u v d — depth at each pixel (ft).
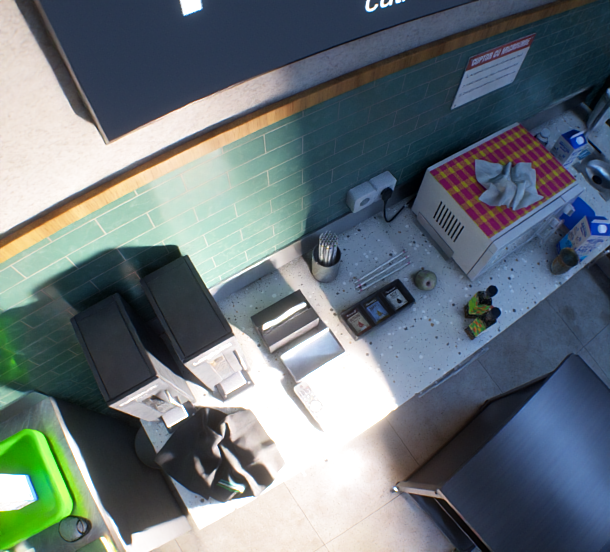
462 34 3.417
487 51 3.845
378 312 4.946
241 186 3.578
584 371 4.732
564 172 4.830
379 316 4.926
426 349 4.846
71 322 3.445
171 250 3.745
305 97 3.049
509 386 7.574
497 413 5.939
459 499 4.172
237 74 2.407
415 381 4.695
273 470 4.259
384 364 4.772
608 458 4.306
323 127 3.533
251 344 4.845
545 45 4.369
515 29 3.797
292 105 3.046
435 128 4.603
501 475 4.266
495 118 5.249
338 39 2.592
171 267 3.665
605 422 4.477
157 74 2.107
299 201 4.300
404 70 3.465
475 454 4.384
